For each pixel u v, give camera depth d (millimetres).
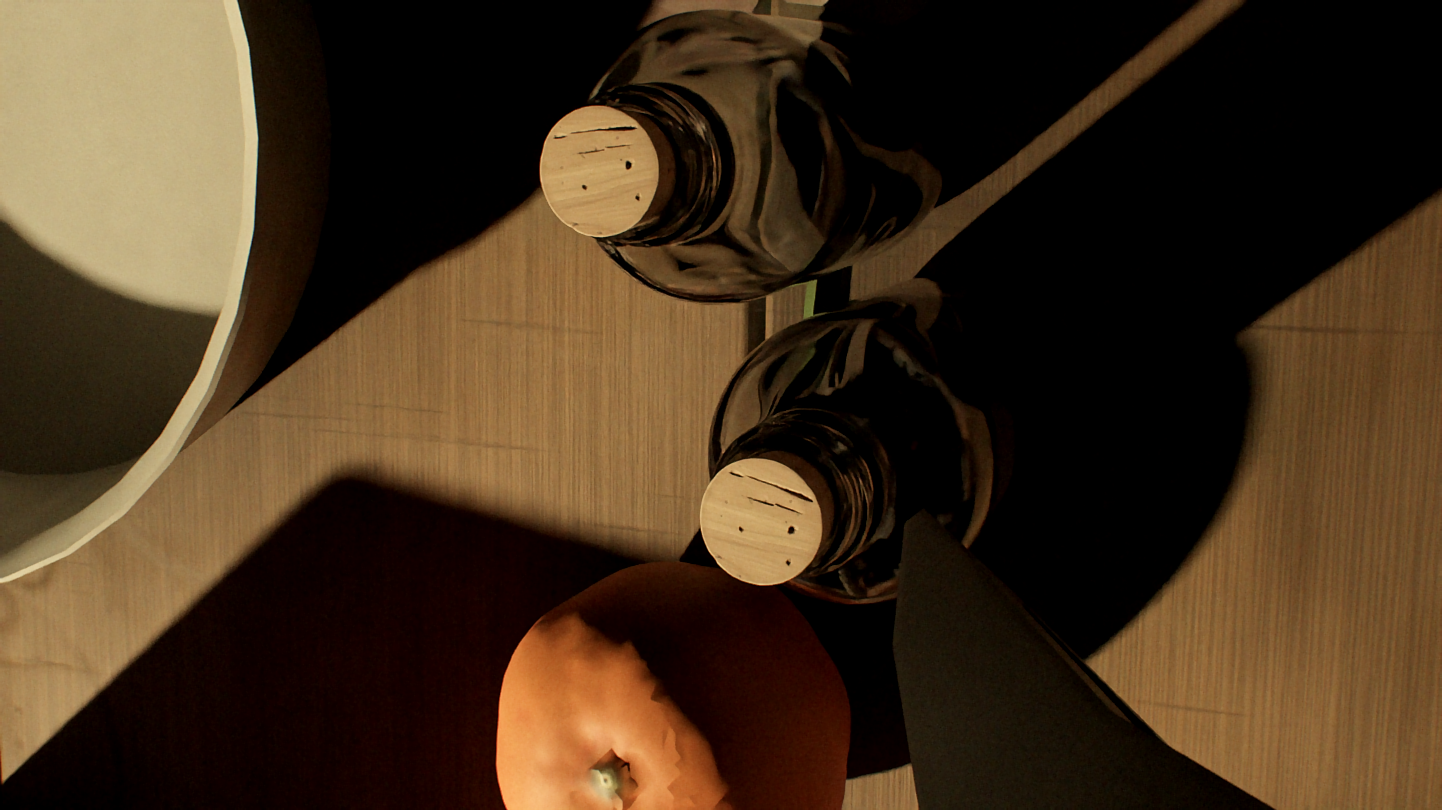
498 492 346
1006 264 307
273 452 362
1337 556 296
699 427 330
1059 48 299
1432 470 289
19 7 362
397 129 342
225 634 372
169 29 351
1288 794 304
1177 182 296
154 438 366
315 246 345
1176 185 296
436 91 338
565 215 219
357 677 363
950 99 306
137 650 380
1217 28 290
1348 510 294
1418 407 288
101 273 364
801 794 293
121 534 377
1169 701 309
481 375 343
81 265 366
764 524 218
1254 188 292
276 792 373
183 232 356
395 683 360
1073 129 300
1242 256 294
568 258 334
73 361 370
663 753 285
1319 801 303
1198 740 308
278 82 316
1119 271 301
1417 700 295
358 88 343
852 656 327
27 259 370
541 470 342
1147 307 300
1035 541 312
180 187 355
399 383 350
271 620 368
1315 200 289
